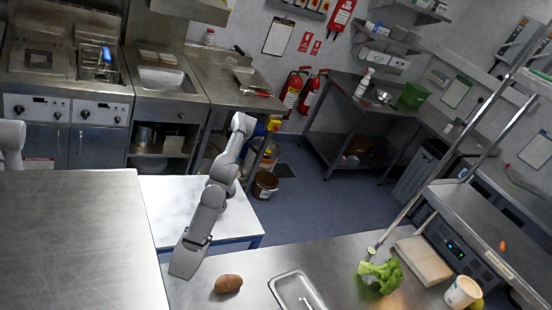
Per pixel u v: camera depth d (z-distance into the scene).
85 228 0.294
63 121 1.840
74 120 1.863
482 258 2.997
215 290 1.150
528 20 3.249
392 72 3.666
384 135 4.669
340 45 3.422
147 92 1.985
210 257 1.247
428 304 1.465
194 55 2.671
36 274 0.251
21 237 0.268
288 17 2.979
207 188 0.947
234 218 1.421
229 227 1.372
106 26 2.266
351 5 3.123
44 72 1.748
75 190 0.322
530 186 3.139
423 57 4.073
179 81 2.394
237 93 2.415
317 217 3.112
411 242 1.704
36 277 0.249
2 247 0.257
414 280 1.552
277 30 3.003
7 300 0.231
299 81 3.278
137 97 1.932
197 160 2.464
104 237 0.294
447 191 1.489
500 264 1.219
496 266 1.230
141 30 2.346
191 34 2.711
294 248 1.436
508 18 3.496
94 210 0.312
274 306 1.184
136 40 2.373
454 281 1.651
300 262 1.387
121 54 2.238
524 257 1.283
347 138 3.354
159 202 1.341
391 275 1.360
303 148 4.026
